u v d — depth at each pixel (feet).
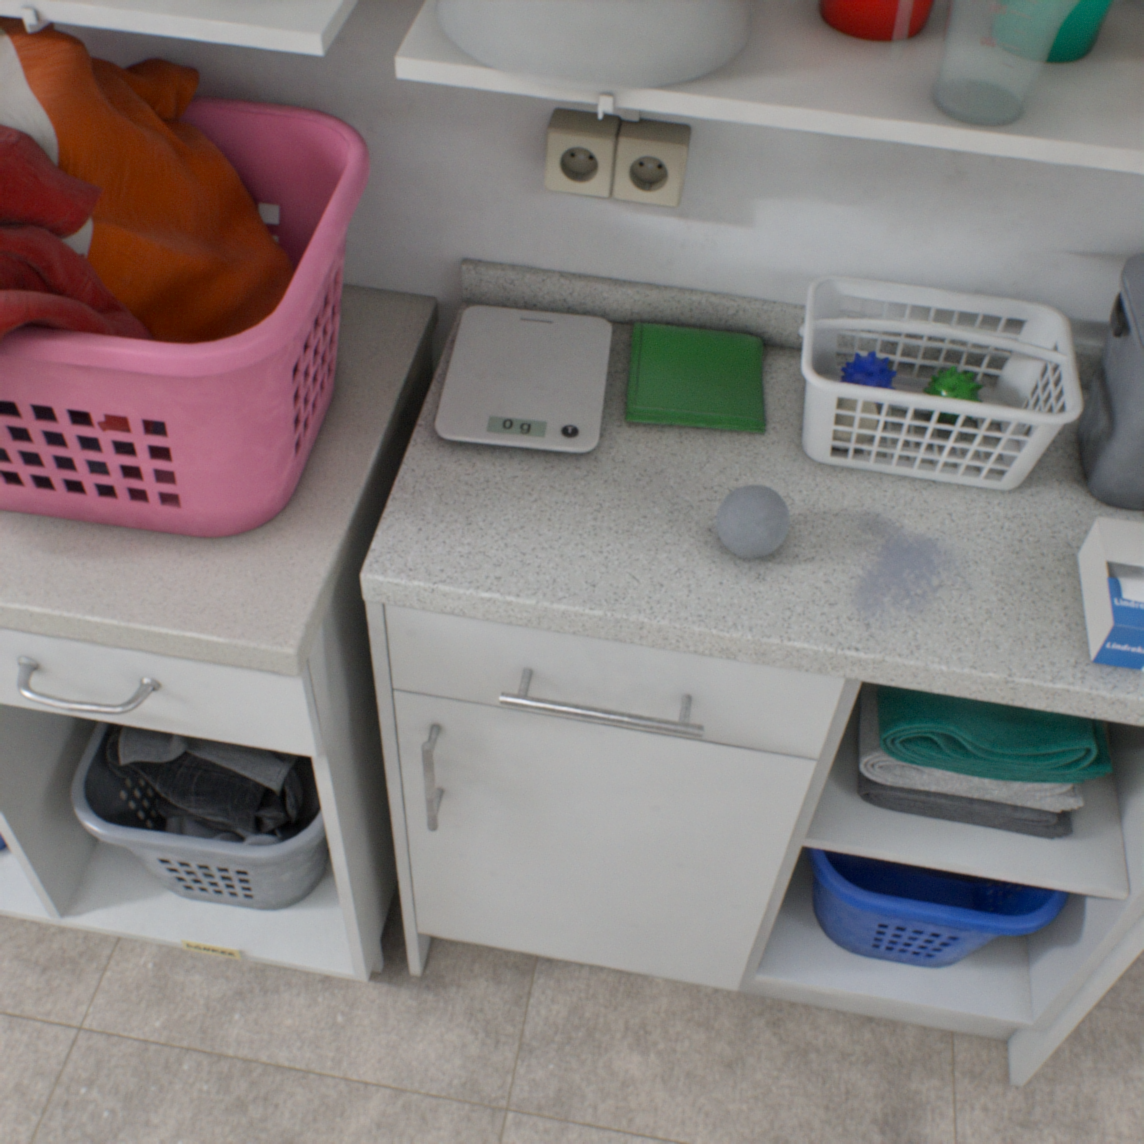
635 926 5.398
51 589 3.878
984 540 4.145
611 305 4.747
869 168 4.232
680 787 4.543
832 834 4.866
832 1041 6.070
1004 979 5.731
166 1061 5.869
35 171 3.361
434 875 5.361
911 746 4.628
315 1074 5.863
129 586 3.900
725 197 4.401
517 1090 5.854
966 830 4.904
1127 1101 5.946
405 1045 5.966
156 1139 5.644
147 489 3.855
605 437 4.387
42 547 3.988
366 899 5.551
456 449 4.315
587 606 3.887
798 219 4.417
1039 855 4.847
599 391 4.444
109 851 6.199
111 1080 5.802
